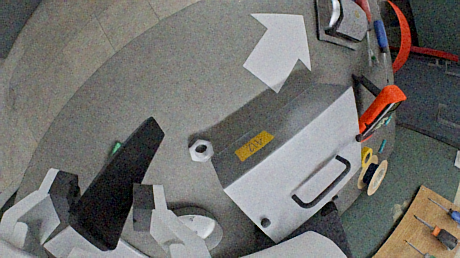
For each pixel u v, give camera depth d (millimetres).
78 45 637
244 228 313
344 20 199
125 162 73
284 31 219
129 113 184
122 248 221
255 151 199
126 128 188
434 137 385
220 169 206
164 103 197
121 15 694
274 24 211
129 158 77
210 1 175
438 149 347
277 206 210
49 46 525
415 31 796
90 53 692
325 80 273
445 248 125
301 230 251
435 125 436
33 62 484
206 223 274
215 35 193
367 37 267
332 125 202
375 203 422
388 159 504
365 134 289
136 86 179
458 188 195
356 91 314
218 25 189
